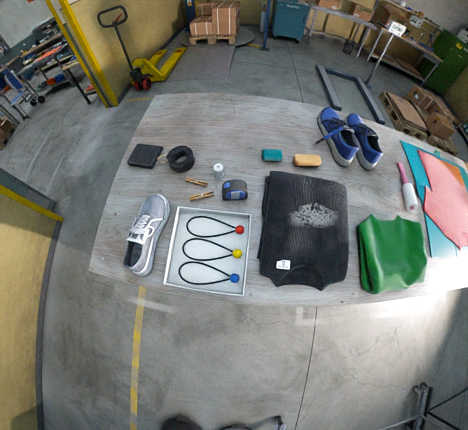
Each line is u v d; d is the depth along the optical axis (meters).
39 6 1.710
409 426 0.588
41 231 1.163
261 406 0.904
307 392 0.928
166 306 1.200
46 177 1.638
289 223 0.476
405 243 0.473
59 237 1.372
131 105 1.984
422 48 1.818
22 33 2.132
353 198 0.549
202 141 0.630
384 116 1.962
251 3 2.557
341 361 1.004
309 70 2.284
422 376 0.813
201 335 1.128
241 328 1.147
